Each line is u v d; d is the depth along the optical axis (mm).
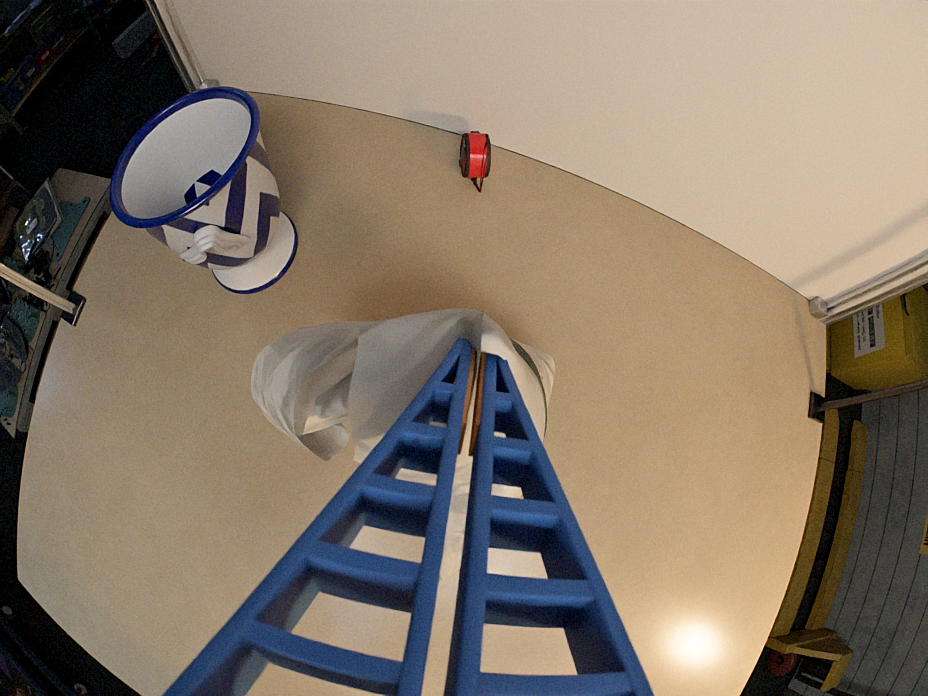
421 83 607
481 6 428
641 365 633
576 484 576
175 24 483
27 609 767
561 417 599
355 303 610
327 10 476
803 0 211
